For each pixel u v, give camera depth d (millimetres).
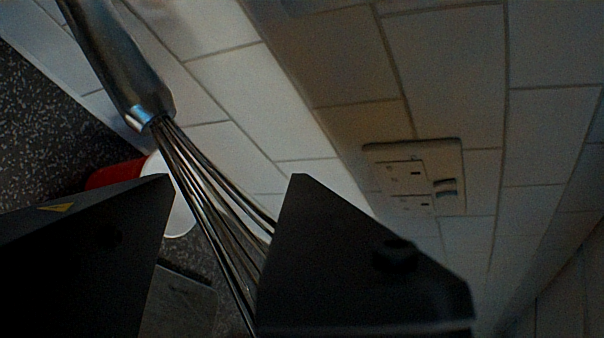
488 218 411
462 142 290
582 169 281
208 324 470
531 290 706
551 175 302
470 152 300
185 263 467
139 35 245
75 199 85
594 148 251
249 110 308
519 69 207
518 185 331
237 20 222
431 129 284
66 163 322
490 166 313
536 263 535
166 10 221
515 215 391
